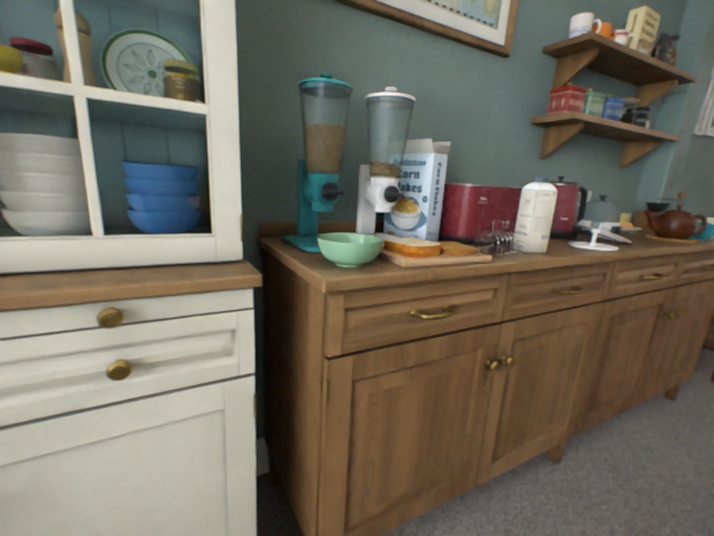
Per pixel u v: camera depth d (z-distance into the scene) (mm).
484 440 1109
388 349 823
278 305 1017
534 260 981
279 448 1120
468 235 1151
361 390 819
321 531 857
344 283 696
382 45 1180
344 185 1234
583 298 1195
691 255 1540
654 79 1813
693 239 1702
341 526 887
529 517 1228
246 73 1005
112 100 596
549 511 1256
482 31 1347
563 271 1098
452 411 998
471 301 925
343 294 726
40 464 597
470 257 878
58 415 593
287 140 1103
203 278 634
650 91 1888
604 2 1650
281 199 1138
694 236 1701
